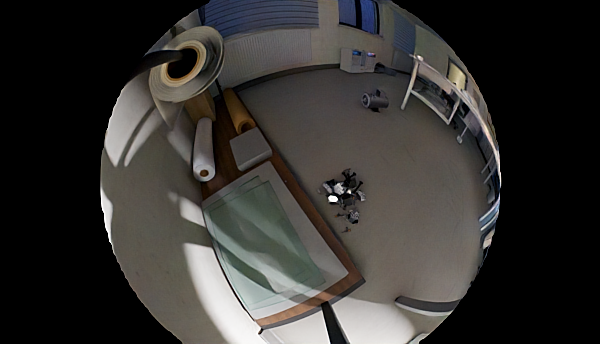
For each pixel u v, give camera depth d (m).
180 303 0.130
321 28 1.090
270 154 0.753
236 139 0.787
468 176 0.653
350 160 0.808
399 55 1.763
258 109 1.166
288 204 0.600
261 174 0.685
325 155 0.834
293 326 0.369
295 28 1.006
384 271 0.479
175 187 0.447
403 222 0.590
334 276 0.436
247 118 0.786
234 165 0.758
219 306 0.274
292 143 0.899
